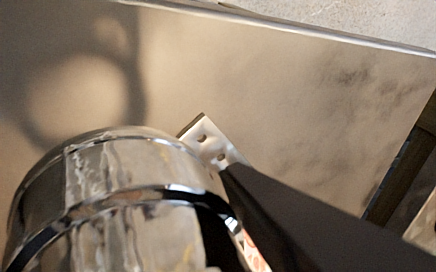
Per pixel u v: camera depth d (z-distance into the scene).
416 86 0.234
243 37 0.152
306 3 1.175
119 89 0.140
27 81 0.122
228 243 0.060
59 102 0.131
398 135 0.259
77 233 0.054
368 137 0.242
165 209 0.059
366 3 1.295
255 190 0.058
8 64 0.116
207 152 0.175
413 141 0.488
